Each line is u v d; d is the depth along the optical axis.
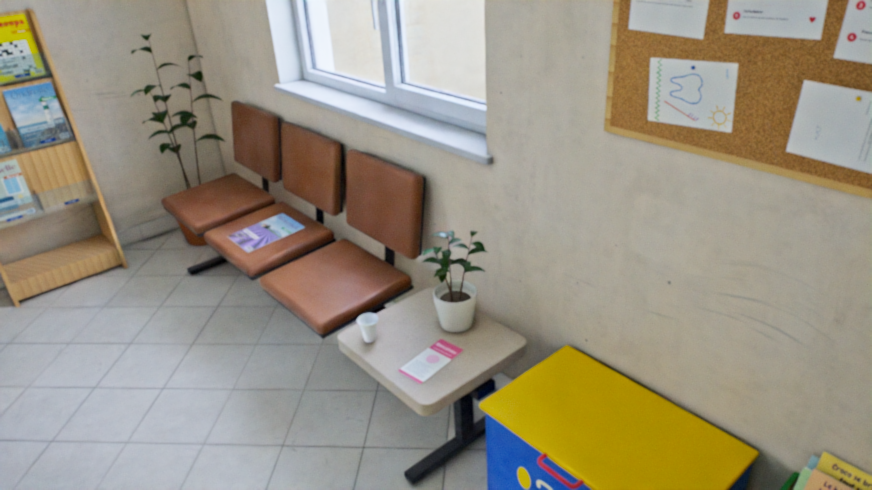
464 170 2.222
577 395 1.880
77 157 3.350
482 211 2.226
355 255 2.643
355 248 2.693
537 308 2.182
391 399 2.522
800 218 1.391
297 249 2.764
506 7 1.818
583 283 1.970
